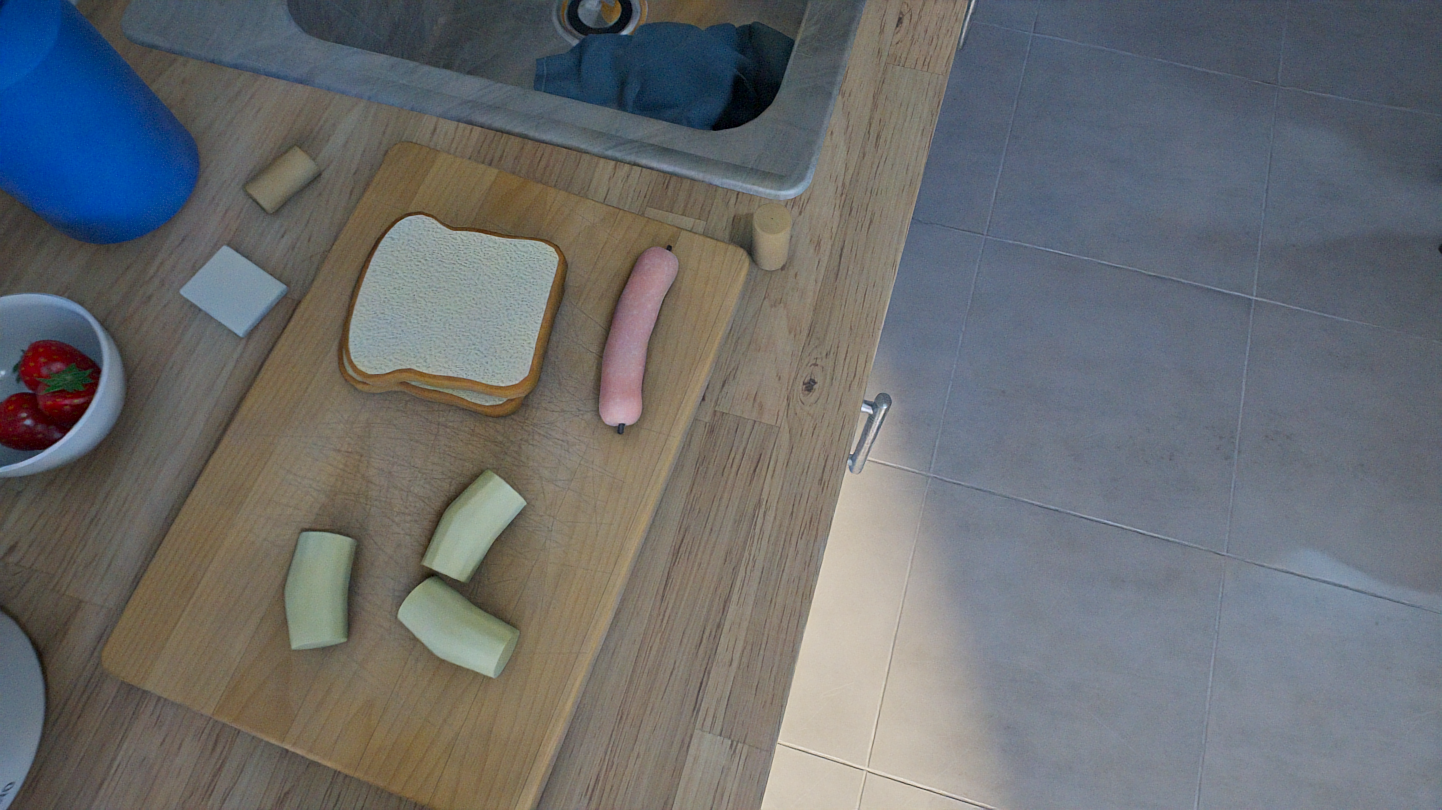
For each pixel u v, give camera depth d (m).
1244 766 1.342
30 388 0.552
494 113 0.642
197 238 0.617
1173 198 1.661
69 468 0.565
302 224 0.620
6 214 0.626
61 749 0.510
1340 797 1.327
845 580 1.441
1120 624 1.412
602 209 0.595
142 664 0.503
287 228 0.619
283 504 0.532
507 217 0.594
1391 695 1.372
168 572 0.520
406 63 0.660
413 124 0.645
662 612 0.529
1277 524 1.460
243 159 0.638
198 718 0.514
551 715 0.490
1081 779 1.340
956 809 1.329
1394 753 1.346
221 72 0.663
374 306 0.545
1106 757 1.349
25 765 0.491
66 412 0.534
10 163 0.533
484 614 0.489
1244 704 1.371
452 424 0.547
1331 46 1.766
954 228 1.650
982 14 1.806
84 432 0.525
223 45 0.667
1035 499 1.480
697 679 0.516
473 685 0.496
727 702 0.512
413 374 0.530
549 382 0.555
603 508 0.528
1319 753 1.346
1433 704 1.368
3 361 0.570
